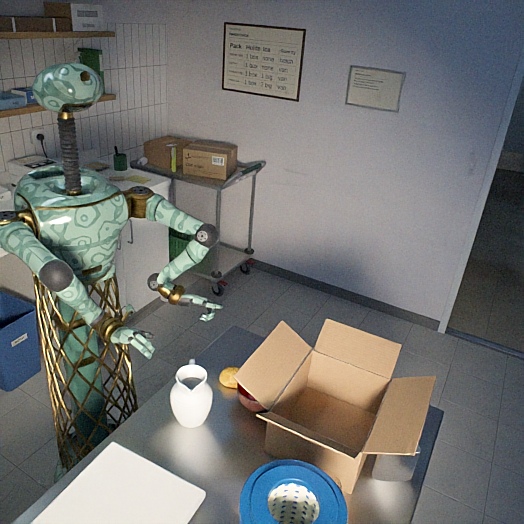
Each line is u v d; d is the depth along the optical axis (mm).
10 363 2281
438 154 2658
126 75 3053
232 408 1232
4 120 2414
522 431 2338
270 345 1185
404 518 984
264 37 2911
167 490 969
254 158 3292
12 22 2041
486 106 2443
